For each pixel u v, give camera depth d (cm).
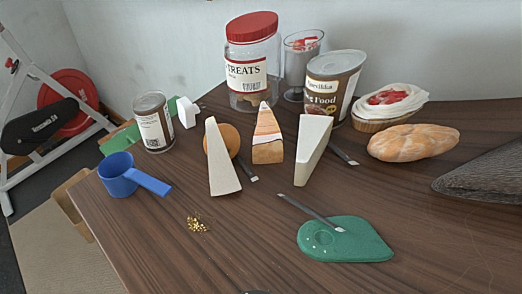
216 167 49.4
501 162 40.0
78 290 132.3
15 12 180.7
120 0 122.3
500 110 47.9
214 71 94.8
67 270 142.1
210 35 87.3
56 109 183.3
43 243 160.1
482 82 50.7
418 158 43.4
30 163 222.6
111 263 49.9
